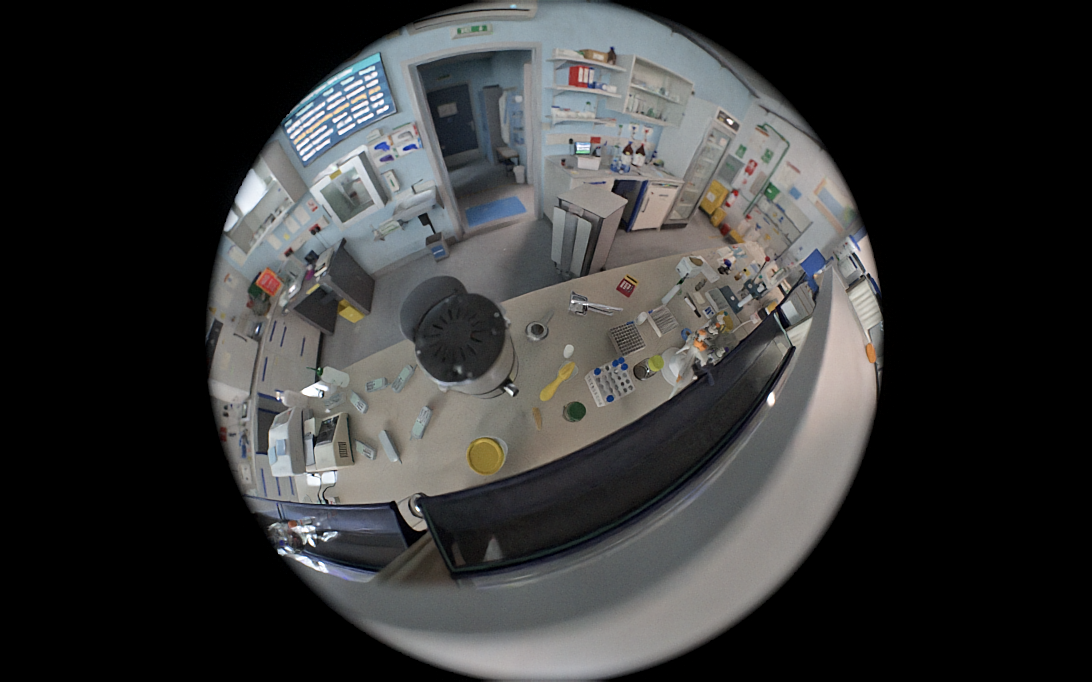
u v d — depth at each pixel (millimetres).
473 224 2450
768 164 1158
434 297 381
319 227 1063
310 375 1329
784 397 70
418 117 851
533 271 2070
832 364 59
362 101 443
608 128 1475
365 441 574
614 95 960
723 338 464
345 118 470
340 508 192
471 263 2127
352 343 1704
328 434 482
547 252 2195
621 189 1766
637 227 2319
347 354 1647
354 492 471
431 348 335
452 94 2049
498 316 362
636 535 58
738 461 61
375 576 93
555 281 2016
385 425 612
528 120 1913
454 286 392
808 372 63
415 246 2050
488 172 3312
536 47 561
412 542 208
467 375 317
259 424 630
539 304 838
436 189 1518
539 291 865
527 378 711
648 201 1870
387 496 494
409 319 360
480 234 2349
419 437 589
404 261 2142
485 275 2048
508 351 405
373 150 861
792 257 1459
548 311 824
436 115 2351
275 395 779
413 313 366
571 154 1718
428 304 374
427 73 1355
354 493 469
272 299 943
